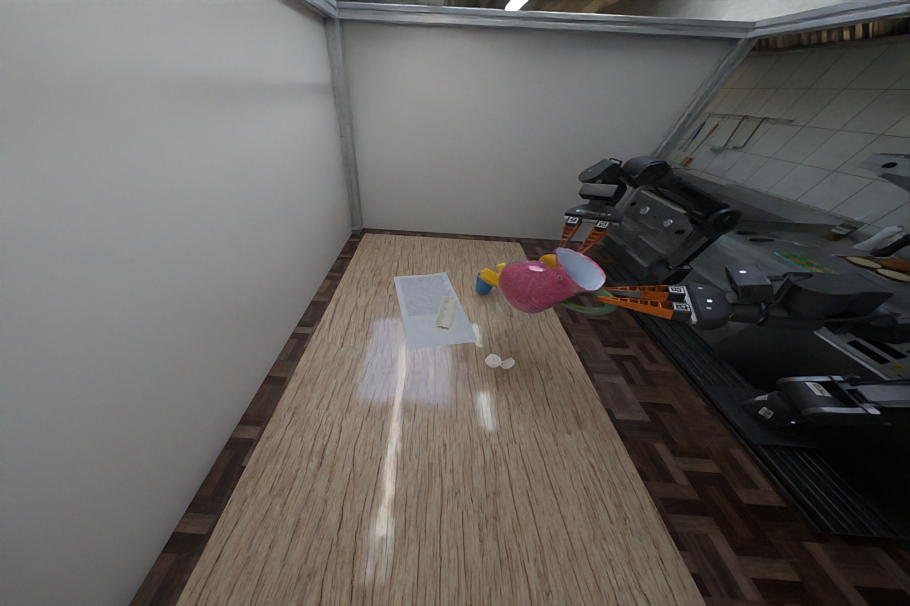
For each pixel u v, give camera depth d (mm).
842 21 564
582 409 631
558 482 511
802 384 530
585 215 637
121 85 295
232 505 463
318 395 631
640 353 778
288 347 741
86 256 281
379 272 1054
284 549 422
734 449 574
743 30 739
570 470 528
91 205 281
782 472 512
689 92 873
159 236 357
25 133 230
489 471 520
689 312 438
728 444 582
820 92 1729
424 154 1074
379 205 1266
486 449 552
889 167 1167
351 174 1125
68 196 262
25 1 222
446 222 1317
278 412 595
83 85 264
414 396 639
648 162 584
